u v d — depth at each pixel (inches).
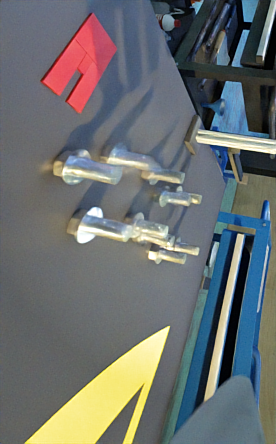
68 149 9.36
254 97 39.43
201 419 3.37
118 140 12.24
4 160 7.50
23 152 7.85
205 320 30.06
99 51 10.24
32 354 10.23
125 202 13.22
